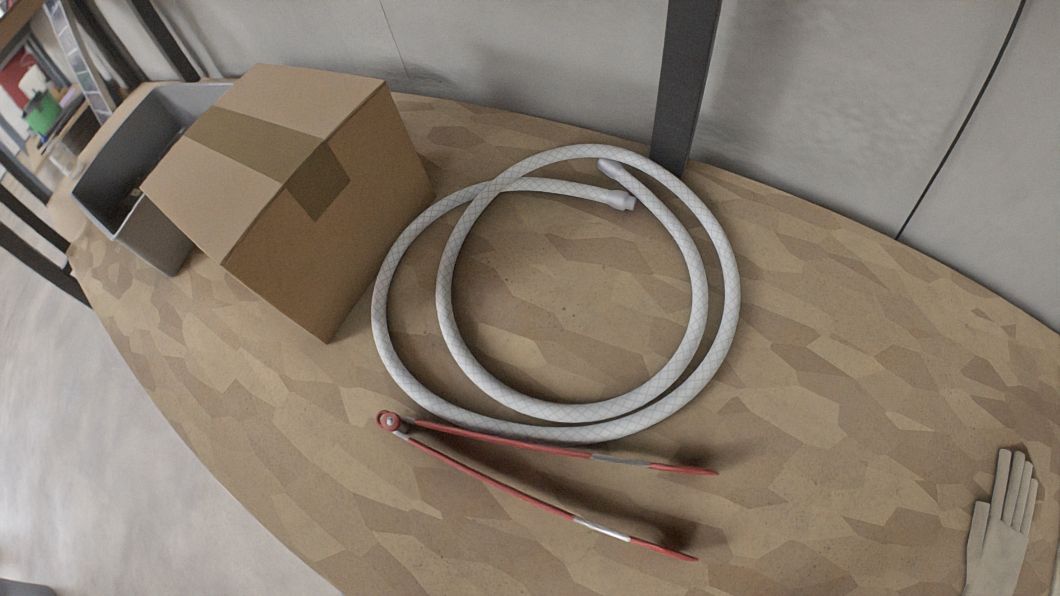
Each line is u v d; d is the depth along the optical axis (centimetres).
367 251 38.8
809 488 28.5
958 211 33.7
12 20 28.3
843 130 36.0
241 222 25.8
